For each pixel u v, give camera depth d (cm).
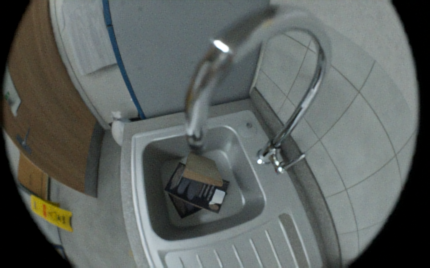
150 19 24.1
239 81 47.1
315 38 8.7
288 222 20.9
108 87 104.5
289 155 33.2
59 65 56.7
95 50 68.7
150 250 15.5
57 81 56.1
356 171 11.8
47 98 43.3
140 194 25.9
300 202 24.0
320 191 20.8
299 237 16.7
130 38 25.4
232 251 17.4
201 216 34.3
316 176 23.3
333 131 19.1
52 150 41.6
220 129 43.8
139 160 32.6
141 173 30.1
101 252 32.5
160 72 35.2
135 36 25.6
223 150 51.5
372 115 9.4
